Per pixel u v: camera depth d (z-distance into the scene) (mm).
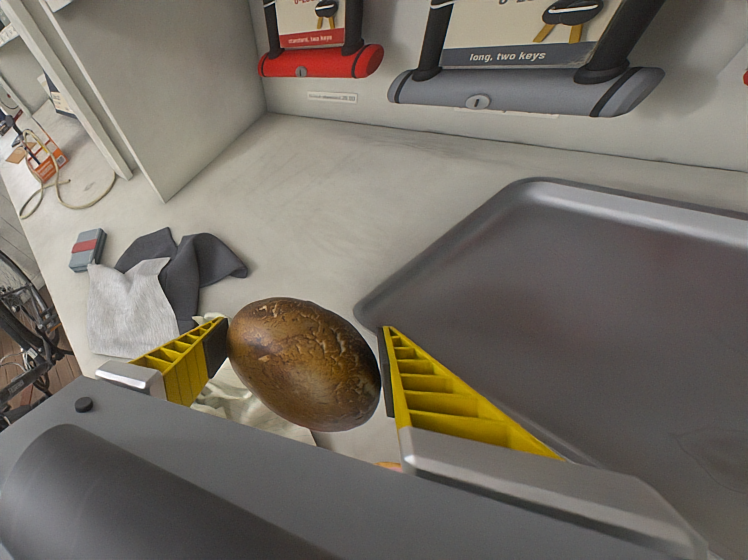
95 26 364
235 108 515
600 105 215
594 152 267
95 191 754
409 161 353
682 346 189
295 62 384
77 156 950
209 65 452
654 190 234
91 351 471
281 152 474
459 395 71
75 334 512
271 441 63
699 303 194
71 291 584
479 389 226
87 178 821
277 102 516
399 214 328
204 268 429
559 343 217
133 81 419
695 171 227
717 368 179
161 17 389
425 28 297
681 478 168
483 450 53
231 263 396
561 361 212
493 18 235
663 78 215
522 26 227
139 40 393
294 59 385
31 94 1606
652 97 224
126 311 438
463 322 251
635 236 224
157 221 553
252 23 445
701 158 226
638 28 189
